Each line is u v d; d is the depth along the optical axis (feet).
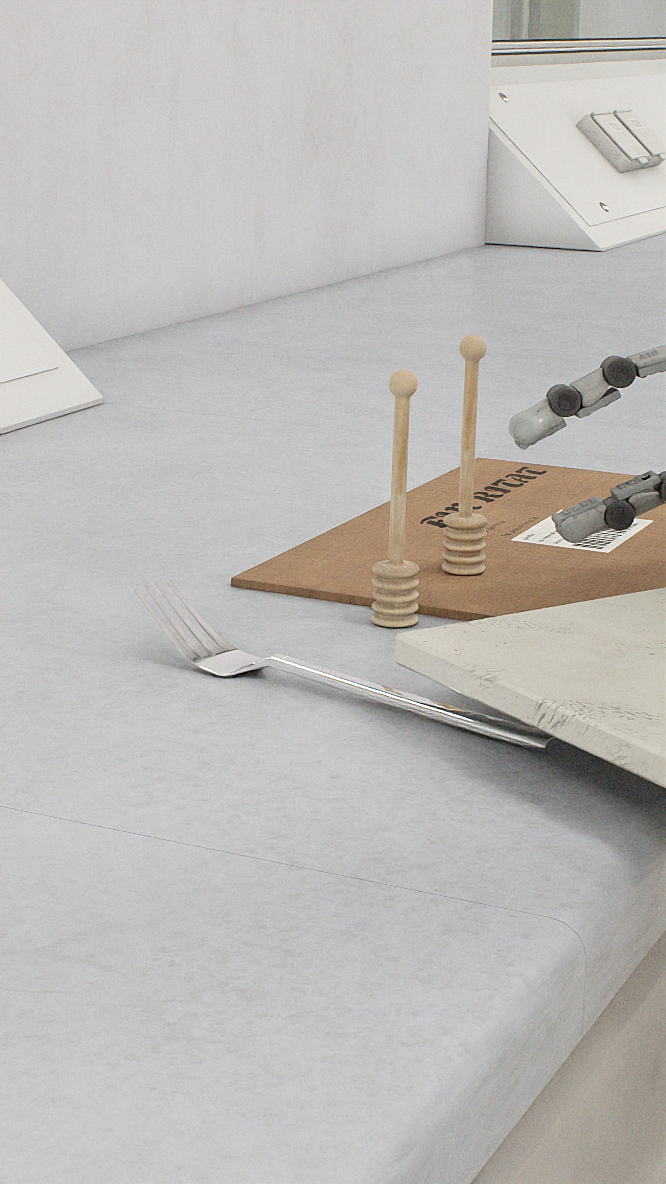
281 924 2.010
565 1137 2.472
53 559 3.300
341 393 4.747
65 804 2.299
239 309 6.010
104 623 2.968
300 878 2.117
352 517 3.605
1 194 4.901
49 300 5.147
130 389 4.748
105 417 4.426
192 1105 1.677
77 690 2.678
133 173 5.429
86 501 3.684
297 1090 1.703
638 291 6.558
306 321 5.807
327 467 3.989
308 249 6.424
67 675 2.737
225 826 2.247
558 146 8.049
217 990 1.874
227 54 5.799
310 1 6.216
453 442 4.239
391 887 2.099
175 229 5.665
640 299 6.378
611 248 7.698
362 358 5.220
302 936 1.985
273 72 6.062
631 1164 2.782
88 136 5.209
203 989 1.875
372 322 5.812
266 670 2.773
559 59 9.770
